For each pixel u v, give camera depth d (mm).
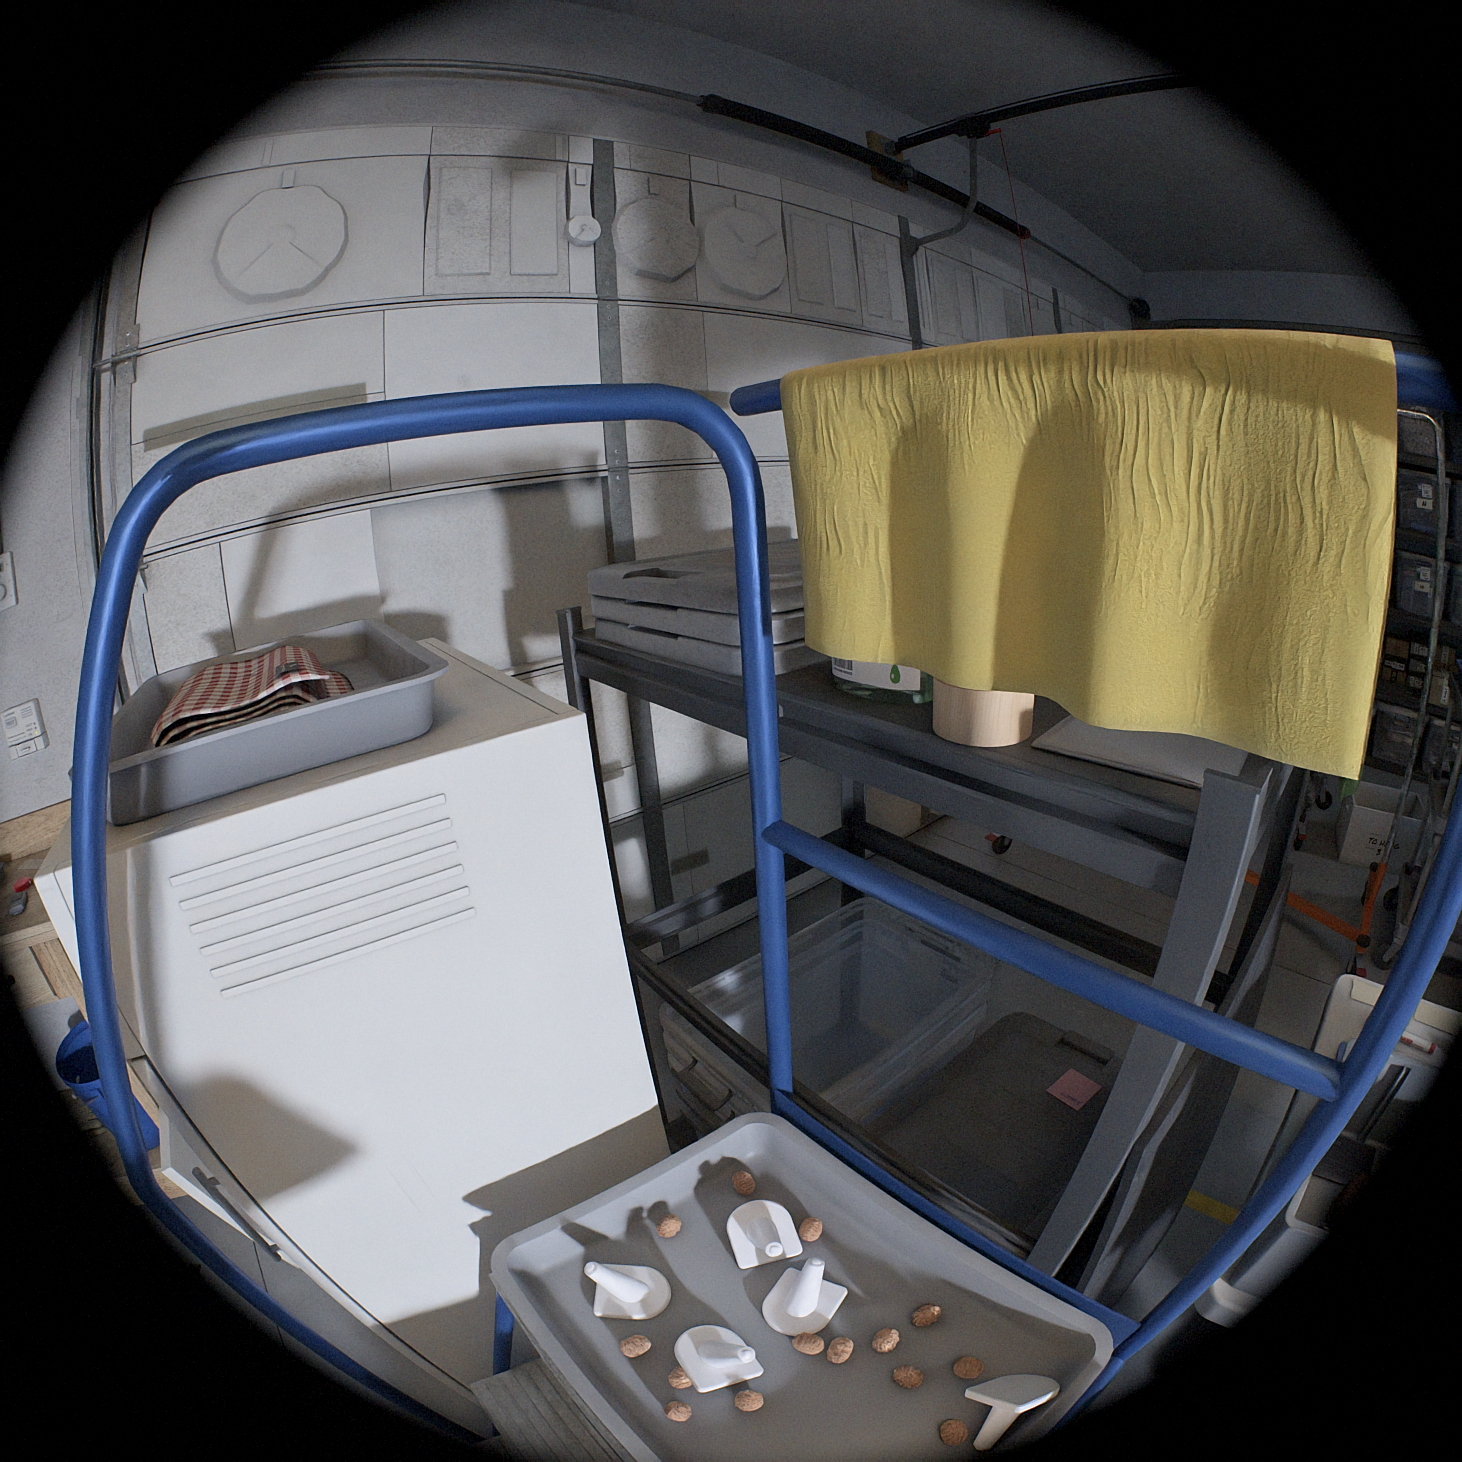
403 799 441
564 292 1434
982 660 343
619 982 592
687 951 2147
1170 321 3228
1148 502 249
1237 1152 1057
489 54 1086
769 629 506
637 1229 524
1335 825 2292
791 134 1625
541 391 363
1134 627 266
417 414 320
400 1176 477
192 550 1059
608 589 887
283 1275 860
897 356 337
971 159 1716
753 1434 305
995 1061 1101
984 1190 831
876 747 579
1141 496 250
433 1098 491
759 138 1658
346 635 782
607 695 1779
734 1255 494
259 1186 385
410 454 1325
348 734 444
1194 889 356
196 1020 351
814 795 2340
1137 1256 696
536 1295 436
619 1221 521
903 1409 315
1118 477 255
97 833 246
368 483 1281
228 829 361
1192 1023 284
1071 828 430
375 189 1058
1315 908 1615
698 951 2145
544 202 1315
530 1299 408
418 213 1145
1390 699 2568
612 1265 474
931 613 369
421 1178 492
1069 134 1913
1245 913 1911
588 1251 495
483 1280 554
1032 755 474
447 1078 497
